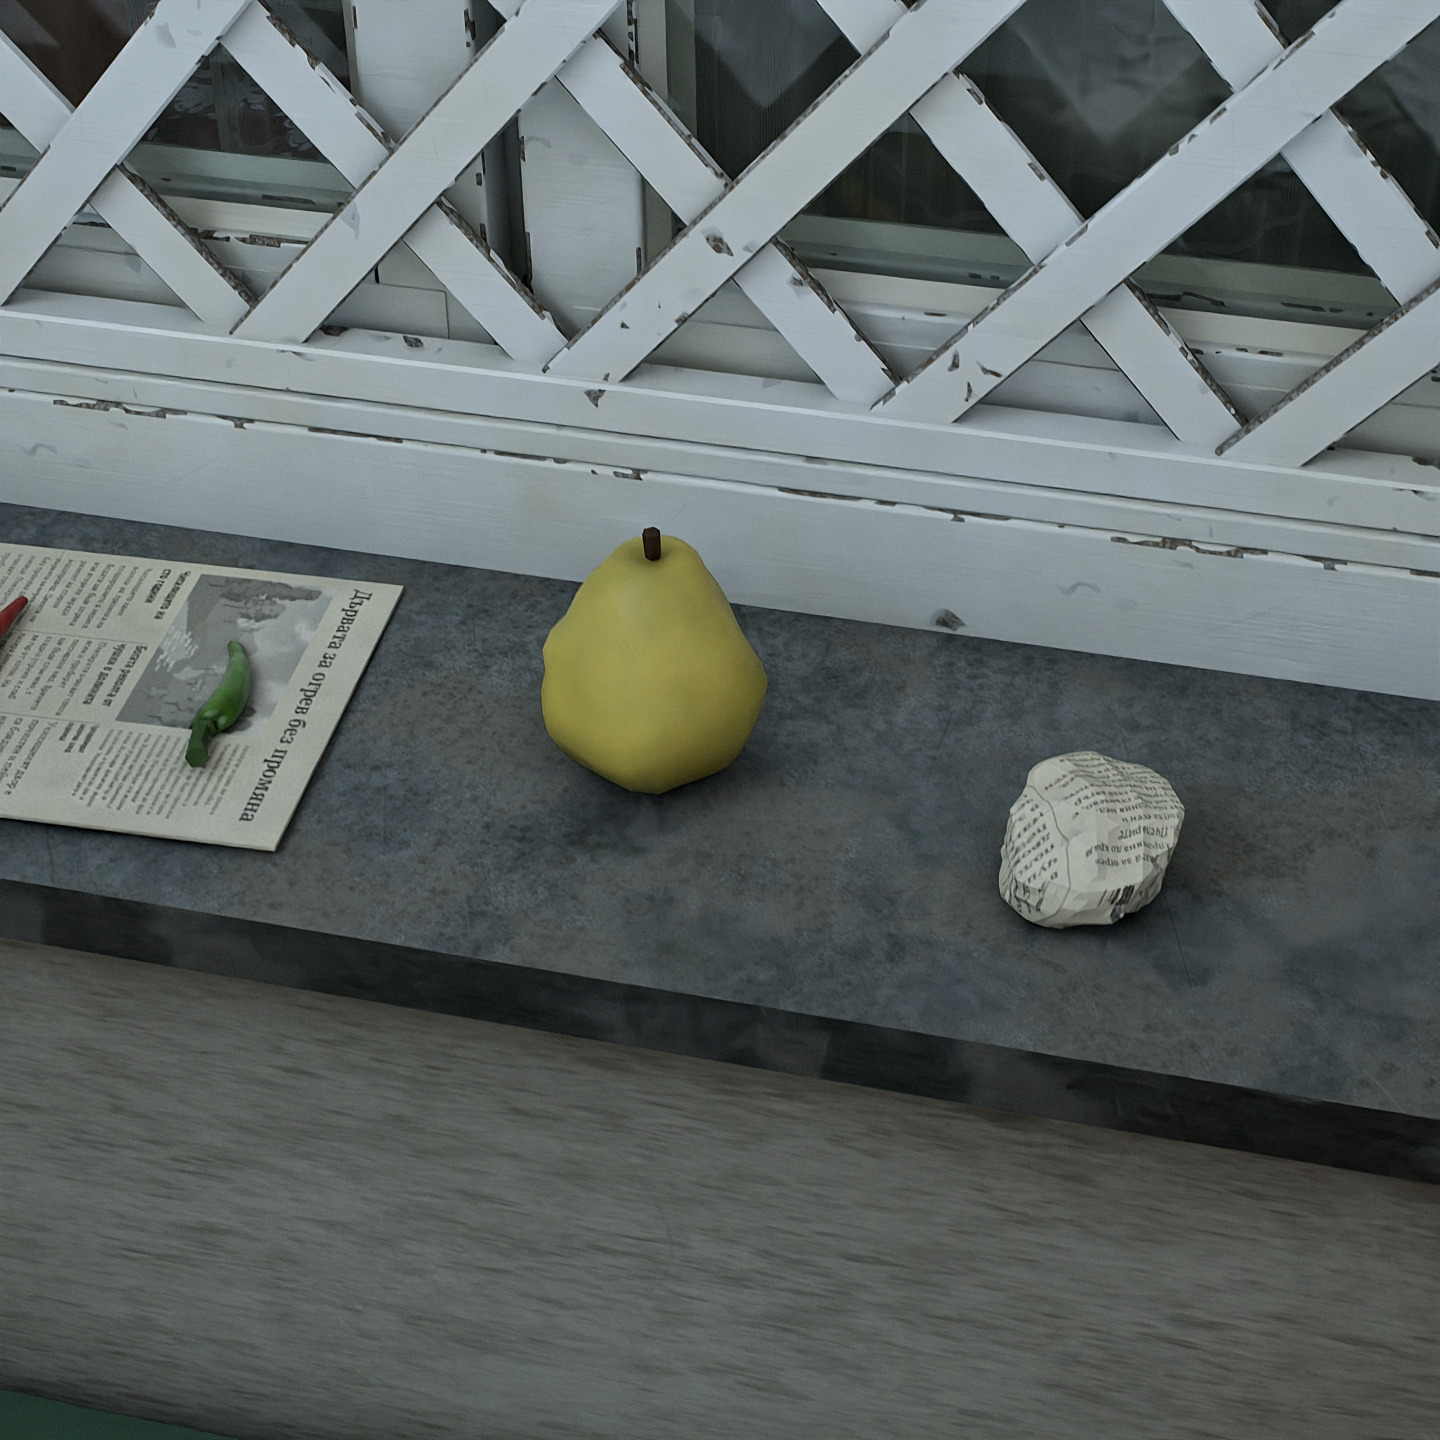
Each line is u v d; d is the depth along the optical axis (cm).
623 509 116.4
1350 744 110.1
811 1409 119.3
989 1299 112.2
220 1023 113.8
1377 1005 99.0
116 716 112.3
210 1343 127.3
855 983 100.4
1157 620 113.1
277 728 111.5
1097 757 103.5
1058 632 114.7
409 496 118.8
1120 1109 98.2
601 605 104.3
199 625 116.9
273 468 119.8
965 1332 113.8
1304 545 109.5
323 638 116.1
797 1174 110.6
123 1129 119.5
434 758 110.5
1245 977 100.2
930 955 101.4
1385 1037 97.8
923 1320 114.0
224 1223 121.7
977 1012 99.1
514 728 111.8
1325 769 108.9
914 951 101.6
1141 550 111.3
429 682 114.2
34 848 106.8
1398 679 111.9
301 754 110.2
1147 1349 111.7
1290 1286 107.5
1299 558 109.9
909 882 104.4
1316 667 112.6
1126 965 100.8
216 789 108.6
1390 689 112.3
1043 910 100.8
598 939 102.4
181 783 108.9
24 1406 130.0
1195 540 110.7
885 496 113.0
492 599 118.5
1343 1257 105.8
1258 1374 111.0
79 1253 125.6
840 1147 109.1
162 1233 123.2
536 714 112.5
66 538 122.5
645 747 104.4
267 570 120.4
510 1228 117.0
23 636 116.5
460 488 117.9
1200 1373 111.8
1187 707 112.0
